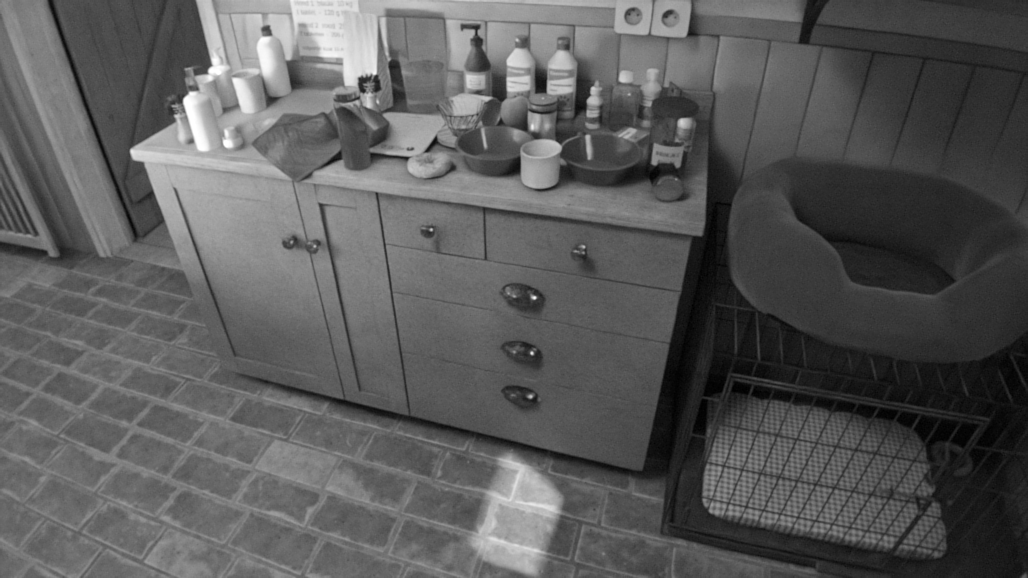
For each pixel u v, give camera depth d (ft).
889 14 3.982
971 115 4.116
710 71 4.598
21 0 6.523
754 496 4.927
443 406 5.387
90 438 5.860
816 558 4.557
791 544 4.674
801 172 4.200
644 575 4.623
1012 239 3.422
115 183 9.254
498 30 4.941
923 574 4.219
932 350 3.324
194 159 4.552
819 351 5.709
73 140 7.605
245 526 5.073
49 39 6.949
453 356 4.965
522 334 4.576
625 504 5.147
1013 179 4.246
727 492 4.981
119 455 5.691
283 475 5.497
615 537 4.903
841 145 4.577
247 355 5.966
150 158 4.703
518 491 5.297
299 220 4.634
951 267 4.006
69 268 8.355
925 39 3.957
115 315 7.459
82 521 5.084
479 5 4.871
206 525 5.078
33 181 8.171
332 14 5.302
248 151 4.564
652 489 5.255
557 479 5.380
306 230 4.672
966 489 4.919
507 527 5.019
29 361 6.794
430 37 5.160
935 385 5.484
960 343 3.258
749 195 4.005
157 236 8.963
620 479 5.354
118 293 7.836
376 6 5.149
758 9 4.258
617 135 4.409
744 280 3.839
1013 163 4.184
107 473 5.514
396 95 5.444
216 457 5.677
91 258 8.548
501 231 4.089
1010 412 5.247
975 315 3.214
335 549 4.894
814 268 3.438
